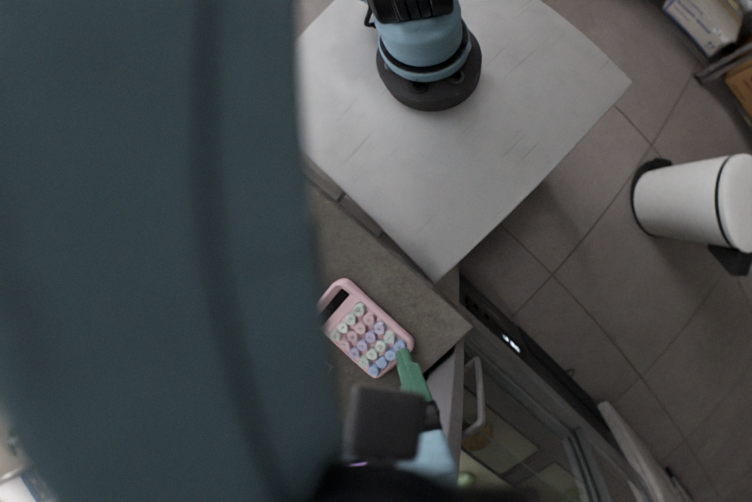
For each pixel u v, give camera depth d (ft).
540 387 2.043
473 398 2.206
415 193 1.511
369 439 0.278
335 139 1.575
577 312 3.858
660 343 3.457
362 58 1.451
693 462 3.277
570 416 1.999
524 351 2.762
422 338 1.465
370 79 1.463
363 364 1.491
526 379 2.089
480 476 1.546
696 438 3.255
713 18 1.353
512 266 4.049
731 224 1.495
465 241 1.482
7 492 5.030
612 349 3.748
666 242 3.242
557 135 1.255
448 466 0.424
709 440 3.124
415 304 1.446
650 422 3.620
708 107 2.506
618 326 3.677
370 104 1.490
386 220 1.576
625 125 3.169
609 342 3.752
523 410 2.119
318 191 1.489
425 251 1.547
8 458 5.676
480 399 1.060
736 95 1.874
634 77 2.935
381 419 0.287
